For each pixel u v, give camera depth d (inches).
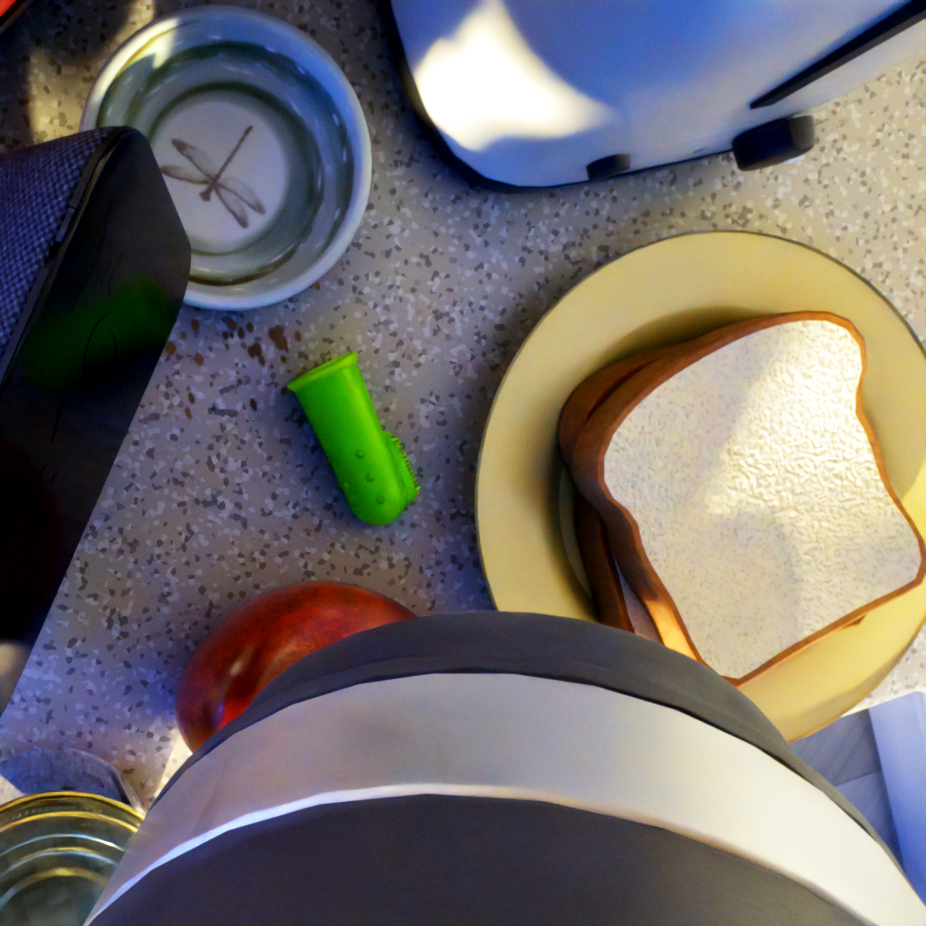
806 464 14.27
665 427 13.76
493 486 14.19
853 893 2.65
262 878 2.60
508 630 5.00
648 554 13.95
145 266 9.75
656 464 13.83
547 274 14.83
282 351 14.35
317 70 13.33
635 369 14.03
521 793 2.70
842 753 56.63
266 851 2.72
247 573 14.50
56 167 8.13
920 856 56.24
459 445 14.82
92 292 8.83
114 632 14.28
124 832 10.40
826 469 14.31
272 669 12.69
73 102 13.71
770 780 3.04
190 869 2.86
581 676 3.36
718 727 3.28
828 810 3.10
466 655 3.54
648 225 15.00
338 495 14.61
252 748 3.47
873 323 14.87
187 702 13.25
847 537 14.35
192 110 13.59
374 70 14.27
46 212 8.08
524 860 2.41
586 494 13.99
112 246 8.82
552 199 14.77
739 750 3.15
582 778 2.77
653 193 14.98
